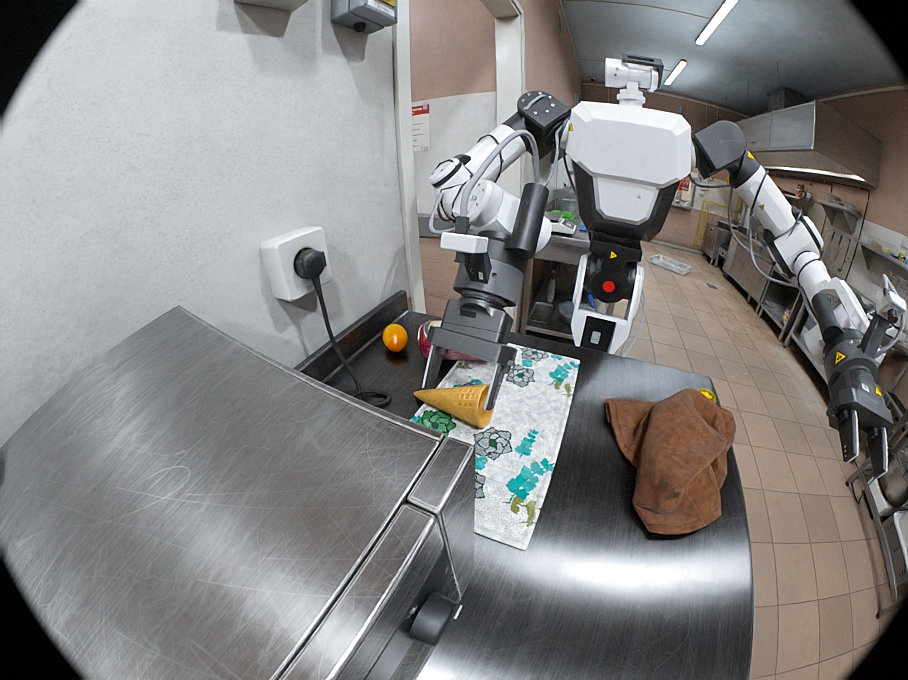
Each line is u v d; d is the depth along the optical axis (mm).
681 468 237
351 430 97
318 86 295
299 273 332
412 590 65
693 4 939
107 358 129
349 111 365
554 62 1663
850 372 152
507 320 353
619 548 221
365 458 87
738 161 370
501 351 343
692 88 2865
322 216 396
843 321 193
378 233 529
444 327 370
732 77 1900
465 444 92
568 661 136
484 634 166
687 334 2216
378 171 477
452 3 944
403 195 553
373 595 51
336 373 469
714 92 2642
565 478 301
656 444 277
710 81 2335
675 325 2352
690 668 95
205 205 226
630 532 234
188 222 213
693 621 134
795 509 733
